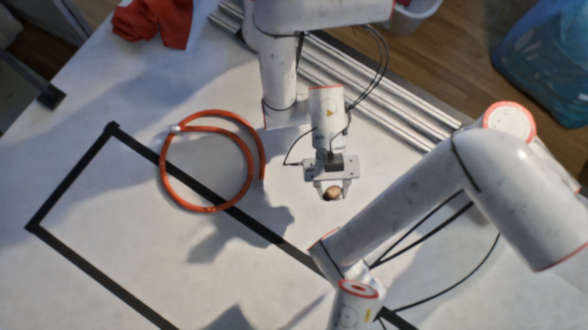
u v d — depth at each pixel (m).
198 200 1.258
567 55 1.756
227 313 1.180
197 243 1.227
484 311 1.181
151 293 1.193
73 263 1.212
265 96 1.076
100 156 1.291
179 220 1.243
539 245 0.666
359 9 0.794
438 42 2.243
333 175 1.092
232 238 1.230
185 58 1.372
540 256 0.669
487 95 2.168
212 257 1.217
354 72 1.360
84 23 2.012
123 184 1.270
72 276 1.204
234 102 1.335
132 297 1.190
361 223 0.889
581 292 1.193
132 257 1.217
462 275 1.205
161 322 1.173
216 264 1.212
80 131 1.311
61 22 2.006
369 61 1.373
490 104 2.156
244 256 1.218
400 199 0.816
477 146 0.704
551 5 1.755
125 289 1.195
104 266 1.211
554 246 0.655
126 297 1.190
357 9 0.793
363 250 0.913
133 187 1.267
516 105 1.075
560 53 1.781
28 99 2.105
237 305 1.185
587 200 1.258
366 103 1.334
